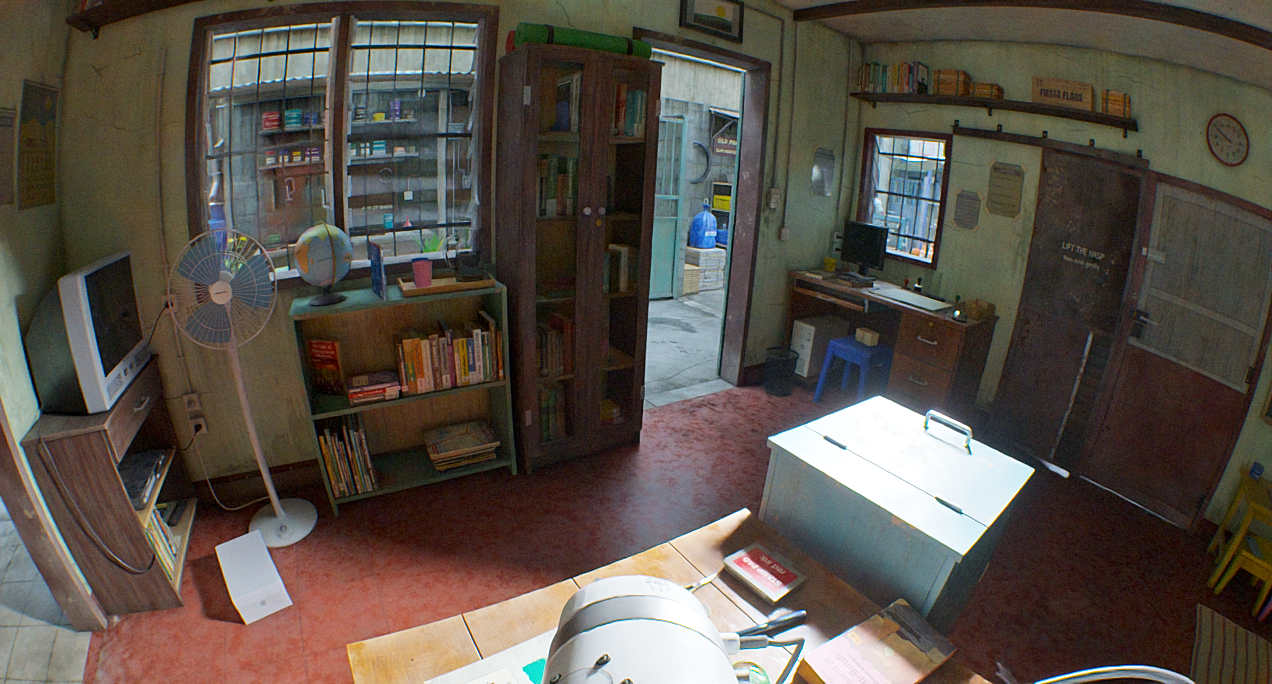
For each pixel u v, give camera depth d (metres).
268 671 1.025
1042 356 2.356
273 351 1.686
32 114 0.576
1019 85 2.131
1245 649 0.755
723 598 0.686
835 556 0.778
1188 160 1.388
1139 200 1.679
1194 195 1.413
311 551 1.553
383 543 1.675
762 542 0.807
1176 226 1.553
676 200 5.061
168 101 1.099
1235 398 1.342
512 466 2.186
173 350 1.412
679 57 5.187
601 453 2.435
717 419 2.838
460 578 1.575
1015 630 1.320
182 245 1.331
